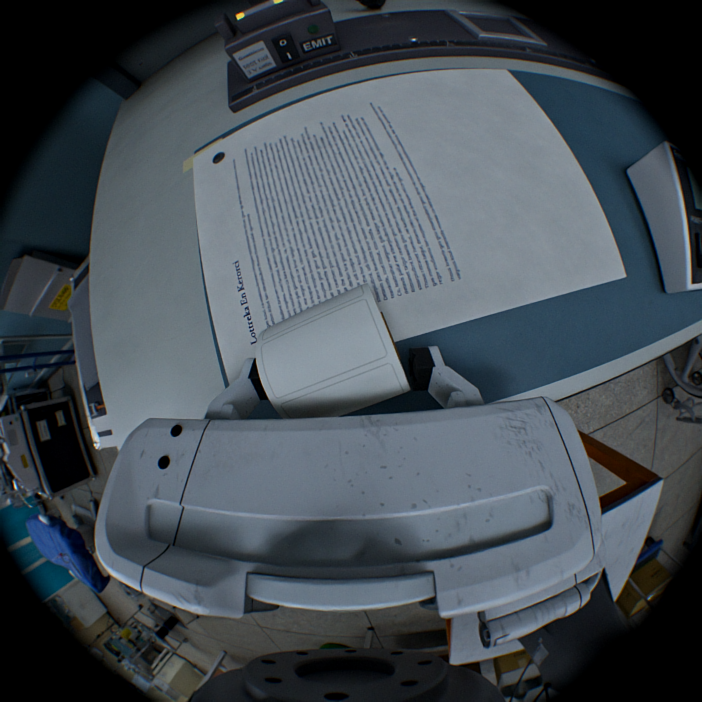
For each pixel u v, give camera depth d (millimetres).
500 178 144
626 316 134
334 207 166
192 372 198
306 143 165
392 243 163
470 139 143
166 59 173
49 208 329
